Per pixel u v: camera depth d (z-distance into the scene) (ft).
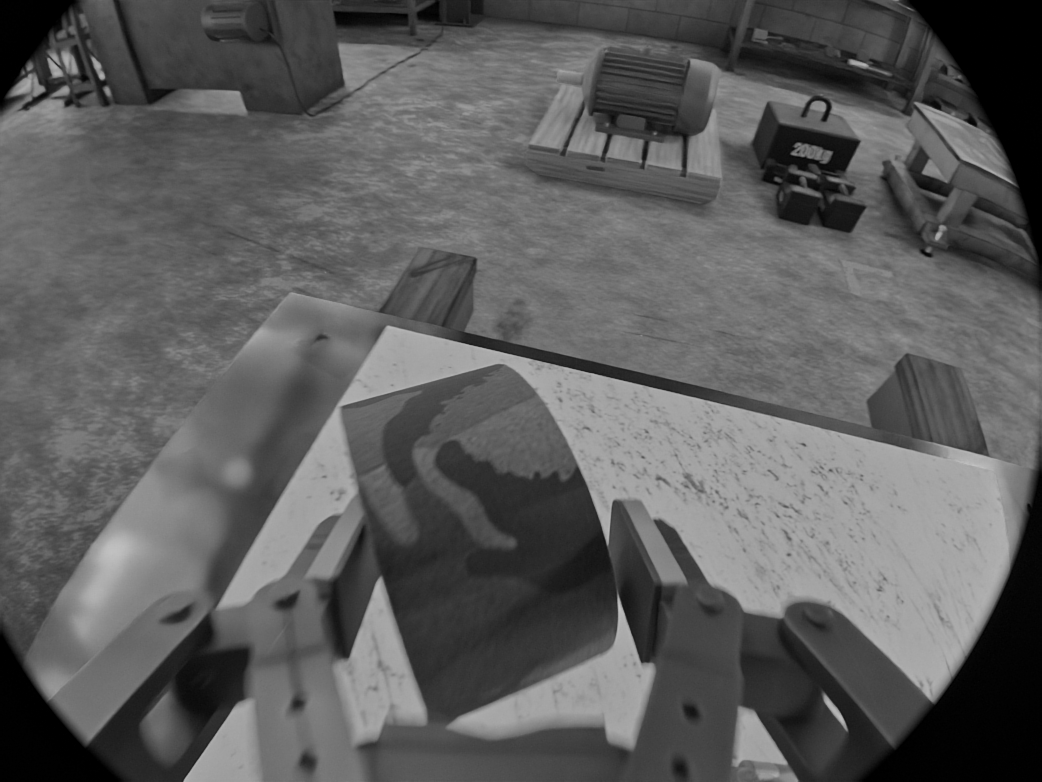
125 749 0.186
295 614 0.265
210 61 7.984
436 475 0.379
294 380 1.753
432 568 0.349
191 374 4.442
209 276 5.375
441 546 0.355
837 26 10.491
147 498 1.434
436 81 9.400
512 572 0.361
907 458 1.557
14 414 4.072
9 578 3.083
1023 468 1.521
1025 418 4.230
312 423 1.635
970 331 5.066
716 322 5.019
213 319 4.923
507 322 4.960
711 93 6.164
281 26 7.132
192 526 1.384
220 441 1.579
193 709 0.256
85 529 3.414
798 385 4.486
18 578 3.097
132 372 4.443
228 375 1.762
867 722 0.186
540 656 0.381
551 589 0.369
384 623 1.226
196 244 5.778
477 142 7.589
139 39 7.917
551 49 11.006
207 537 1.365
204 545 1.349
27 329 4.809
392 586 0.340
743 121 8.588
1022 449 3.979
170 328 4.832
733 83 10.017
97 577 1.263
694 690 0.197
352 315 1.978
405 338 1.885
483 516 0.368
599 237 5.958
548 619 0.371
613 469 1.531
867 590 1.271
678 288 5.360
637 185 6.624
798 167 7.107
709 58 11.179
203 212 6.250
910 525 1.396
